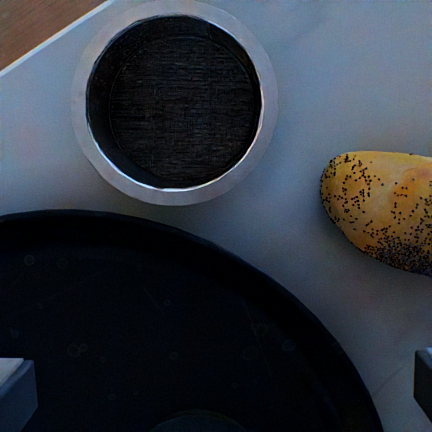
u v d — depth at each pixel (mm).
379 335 343
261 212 339
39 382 344
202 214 339
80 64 274
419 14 328
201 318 339
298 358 341
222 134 332
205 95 330
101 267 338
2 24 1239
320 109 334
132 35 295
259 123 275
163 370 342
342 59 331
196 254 325
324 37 330
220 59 329
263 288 323
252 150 276
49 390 344
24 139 337
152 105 331
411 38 329
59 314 340
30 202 340
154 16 272
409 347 344
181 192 278
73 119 276
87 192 339
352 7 329
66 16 1236
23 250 338
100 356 342
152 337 341
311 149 335
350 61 331
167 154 333
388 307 342
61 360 343
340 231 339
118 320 340
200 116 331
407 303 341
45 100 335
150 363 342
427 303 341
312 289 342
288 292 318
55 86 335
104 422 345
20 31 1239
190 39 328
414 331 343
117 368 342
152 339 341
